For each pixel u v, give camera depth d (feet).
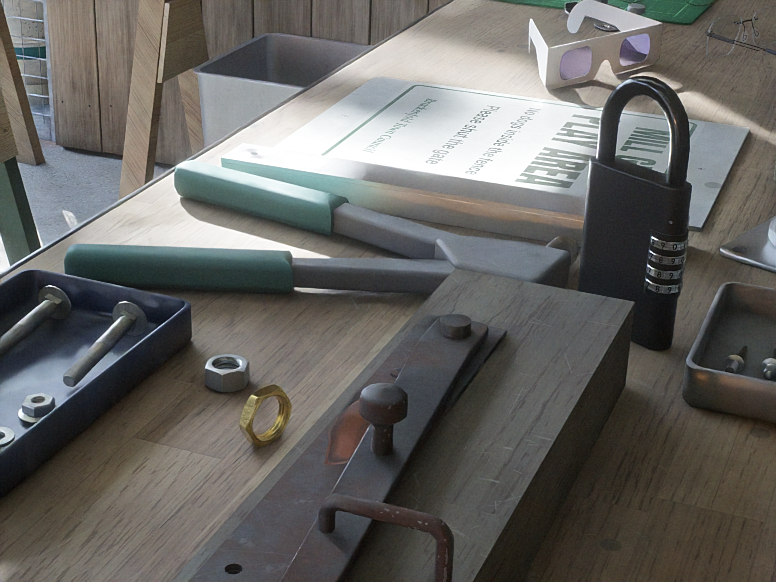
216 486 1.964
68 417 2.026
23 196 8.610
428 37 4.227
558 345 2.065
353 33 10.633
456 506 1.671
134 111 9.923
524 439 1.818
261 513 1.630
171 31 9.839
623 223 2.360
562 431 1.856
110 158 11.907
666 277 2.327
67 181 11.379
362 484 1.653
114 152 11.842
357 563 1.562
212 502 1.928
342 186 2.926
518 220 2.815
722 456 2.083
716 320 2.427
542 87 3.790
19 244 8.780
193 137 10.839
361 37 10.621
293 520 1.619
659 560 1.840
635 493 1.984
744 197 3.077
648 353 2.380
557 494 1.903
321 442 1.778
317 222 2.778
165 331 2.255
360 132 3.359
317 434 1.811
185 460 2.023
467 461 1.764
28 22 12.394
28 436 1.937
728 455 2.086
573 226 2.778
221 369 2.243
